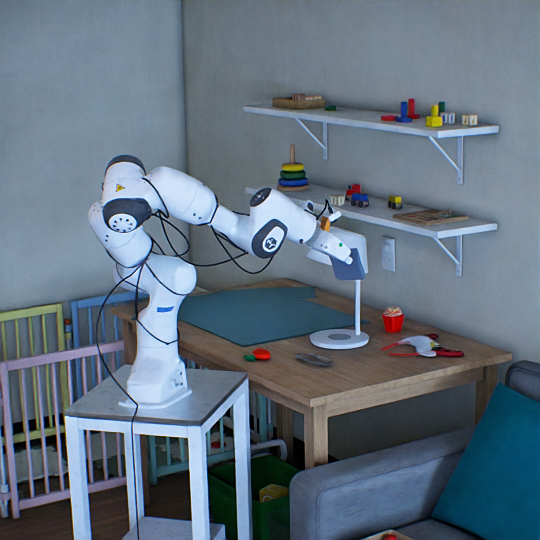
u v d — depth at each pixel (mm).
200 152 5329
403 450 3483
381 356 3816
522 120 3660
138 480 3781
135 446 3747
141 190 3089
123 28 5153
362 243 3863
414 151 4111
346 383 3563
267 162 4888
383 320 4088
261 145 4906
